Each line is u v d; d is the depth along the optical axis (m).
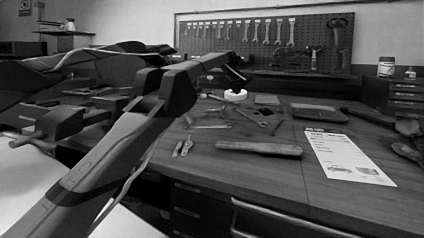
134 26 1.243
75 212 0.117
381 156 0.357
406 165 0.328
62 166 0.297
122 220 0.203
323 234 0.270
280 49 0.850
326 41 0.830
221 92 0.932
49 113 0.387
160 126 0.186
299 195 0.253
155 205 0.439
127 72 1.193
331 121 0.544
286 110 0.645
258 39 0.932
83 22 1.410
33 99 0.958
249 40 0.948
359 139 0.429
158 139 0.195
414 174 0.303
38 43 1.529
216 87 1.026
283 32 0.890
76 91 1.095
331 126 0.505
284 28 0.888
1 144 0.363
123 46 0.402
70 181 0.128
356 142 0.413
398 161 0.340
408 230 0.205
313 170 0.309
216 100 0.768
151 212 0.591
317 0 0.866
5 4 1.764
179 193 0.353
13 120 0.653
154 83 0.219
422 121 0.339
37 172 0.281
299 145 0.394
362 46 0.814
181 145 0.373
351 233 0.226
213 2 1.043
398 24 0.768
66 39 1.280
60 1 1.490
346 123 0.530
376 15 0.792
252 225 0.306
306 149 0.378
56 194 0.120
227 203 0.321
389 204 0.240
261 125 0.496
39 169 0.288
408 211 0.230
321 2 0.861
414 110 0.585
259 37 0.930
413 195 0.257
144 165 0.168
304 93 0.874
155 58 0.471
